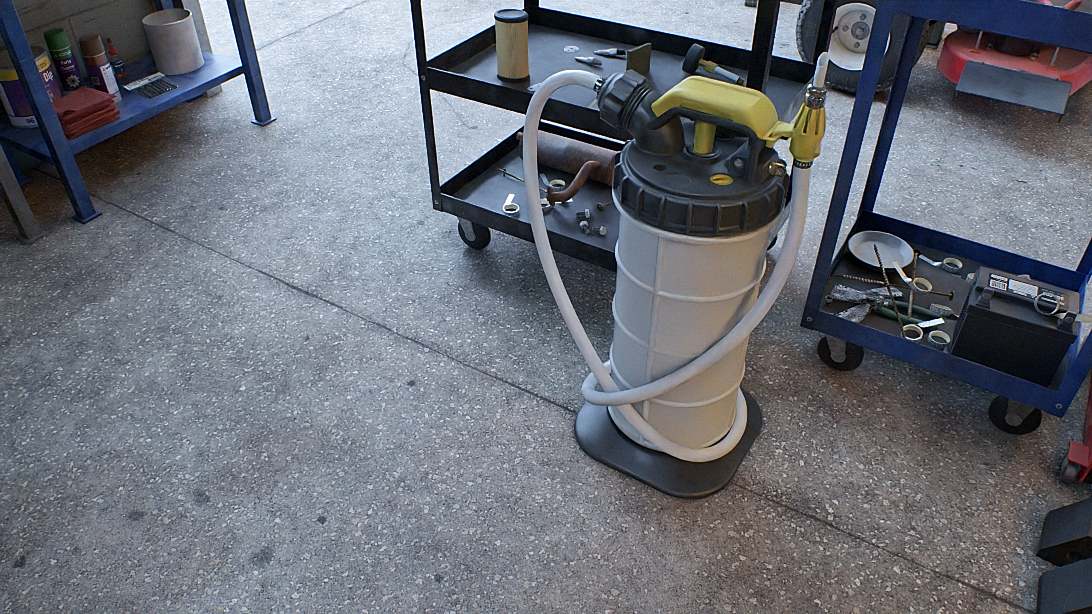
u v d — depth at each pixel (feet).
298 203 7.670
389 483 5.060
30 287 6.703
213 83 8.453
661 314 4.358
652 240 4.113
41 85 6.701
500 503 4.932
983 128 8.733
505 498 4.961
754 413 5.404
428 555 4.648
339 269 6.833
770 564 4.565
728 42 10.703
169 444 5.324
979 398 5.547
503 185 7.080
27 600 4.410
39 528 4.794
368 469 5.149
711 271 4.113
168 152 8.532
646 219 4.014
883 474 5.050
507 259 6.910
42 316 6.396
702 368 4.412
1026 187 7.752
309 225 7.369
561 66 6.359
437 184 6.618
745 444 5.201
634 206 4.078
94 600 4.416
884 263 6.032
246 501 4.957
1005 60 8.595
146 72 8.614
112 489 5.030
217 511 4.898
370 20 11.548
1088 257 5.639
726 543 4.681
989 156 8.239
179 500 4.964
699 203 3.852
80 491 5.017
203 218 7.495
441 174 8.051
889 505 4.863
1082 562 4.200
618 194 4.201
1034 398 4.902
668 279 4.195
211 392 5.704
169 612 4.364
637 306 4.449
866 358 5.887
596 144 7.468
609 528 4.778
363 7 11.998
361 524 4.820
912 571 4.502
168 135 8.845
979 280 5.074
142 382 5.789
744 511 4.855
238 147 8.583
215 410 5.566
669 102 3.940
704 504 4.902
